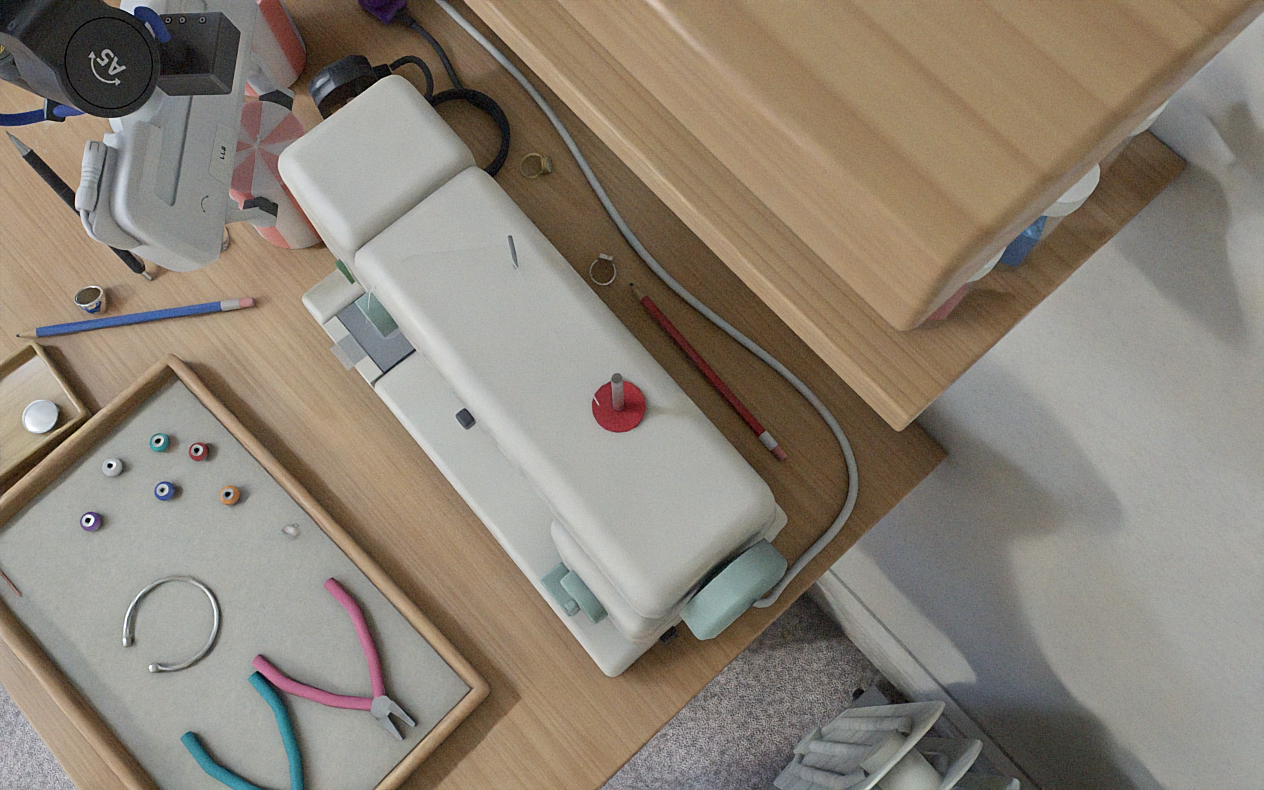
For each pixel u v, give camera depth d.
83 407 0.861
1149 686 0.863
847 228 0.131
